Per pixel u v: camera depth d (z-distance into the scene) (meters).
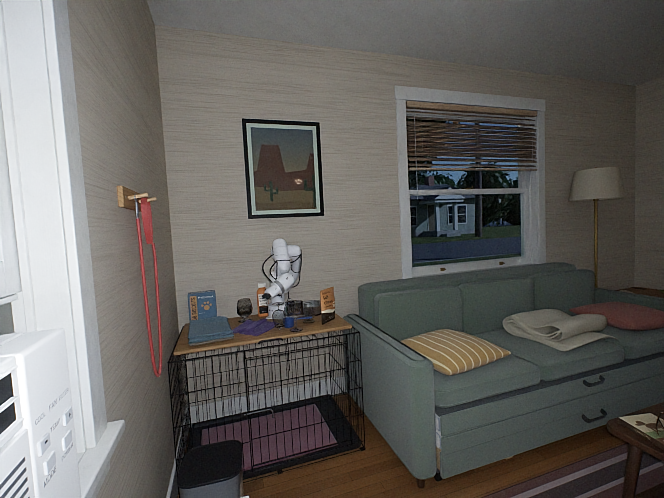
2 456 0.317
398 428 1.561
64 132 0.638
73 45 0.750
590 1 1.895
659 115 3.056
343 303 2.353
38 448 0.374
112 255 0.913
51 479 0.397
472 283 2.243
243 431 1.956
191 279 2.031
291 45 2.160
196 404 2.071
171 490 1.398
